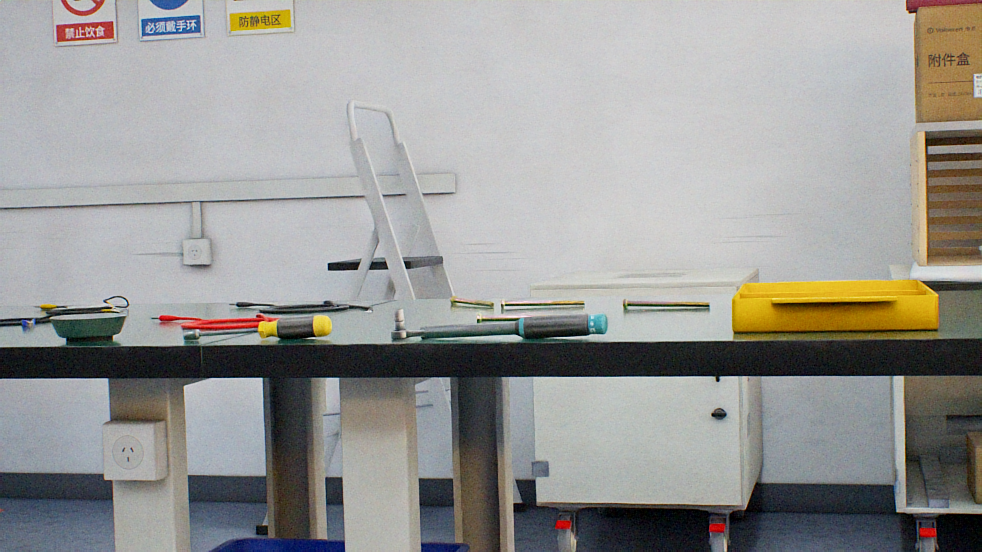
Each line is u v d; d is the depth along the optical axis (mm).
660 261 4716
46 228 5227
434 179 4863
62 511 5041
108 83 5140
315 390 2848
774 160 4614
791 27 4580
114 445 2231
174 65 5078
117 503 2281
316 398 2852
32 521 4890
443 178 4855
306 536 2906
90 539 4589
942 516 4529
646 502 3989
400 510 2172
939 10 3884
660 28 4676
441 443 4922
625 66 4709
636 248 4732
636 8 4691
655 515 4675
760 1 4598
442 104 4859
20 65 5217
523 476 4861
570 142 4764
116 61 5129
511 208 4823
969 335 1839
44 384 5262
